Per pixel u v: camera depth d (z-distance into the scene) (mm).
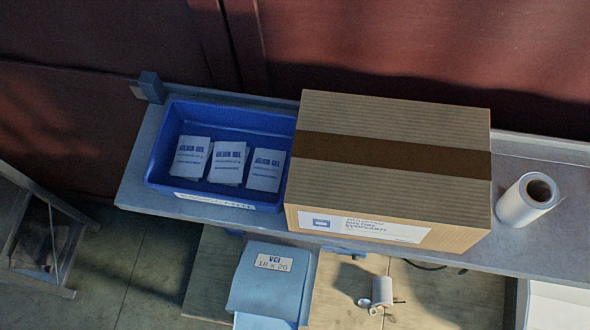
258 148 875
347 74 987
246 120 867
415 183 685
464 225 657
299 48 938
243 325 1284
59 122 1523
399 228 708
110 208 2445
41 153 1859
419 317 1339
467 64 881
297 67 997
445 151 703
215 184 855
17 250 2204
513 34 788
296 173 698
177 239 2364
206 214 835
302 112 740
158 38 1000
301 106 744
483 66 878
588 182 833
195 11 862
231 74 1037
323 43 915
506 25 772
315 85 1058
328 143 716
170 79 1153
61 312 2240
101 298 2260
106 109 1376
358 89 1026
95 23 981
